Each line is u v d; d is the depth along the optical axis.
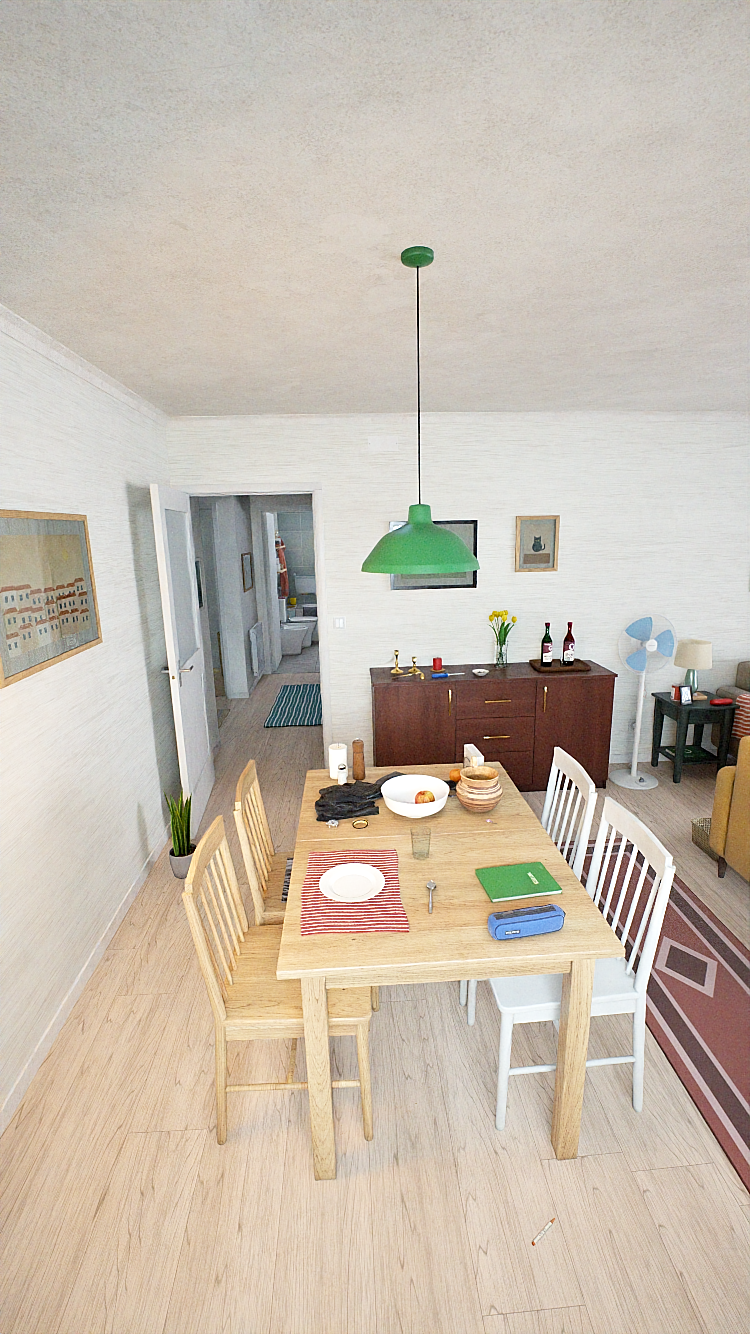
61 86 0.924
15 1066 1.813
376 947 1.425
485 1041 2.009
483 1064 1.920
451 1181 1.563
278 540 8.390
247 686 6.369
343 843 1.912
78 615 2.374
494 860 1.791
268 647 7.348
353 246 1.509
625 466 3.892
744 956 2.358
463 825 2.010
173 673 3.172
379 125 1.048
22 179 1.168
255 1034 1.591
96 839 2.486
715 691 4.301
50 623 2.144
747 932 2.506
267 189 1.242
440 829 1.987
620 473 3.900
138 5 0.782
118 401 2.900
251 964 1.780
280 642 8.264
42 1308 1.295
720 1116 1.707
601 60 0.900
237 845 3.342
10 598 1.888
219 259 1.559
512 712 3.766
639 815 3.571
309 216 1.357
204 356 2.414
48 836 2.091
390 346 2.351
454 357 2.521
